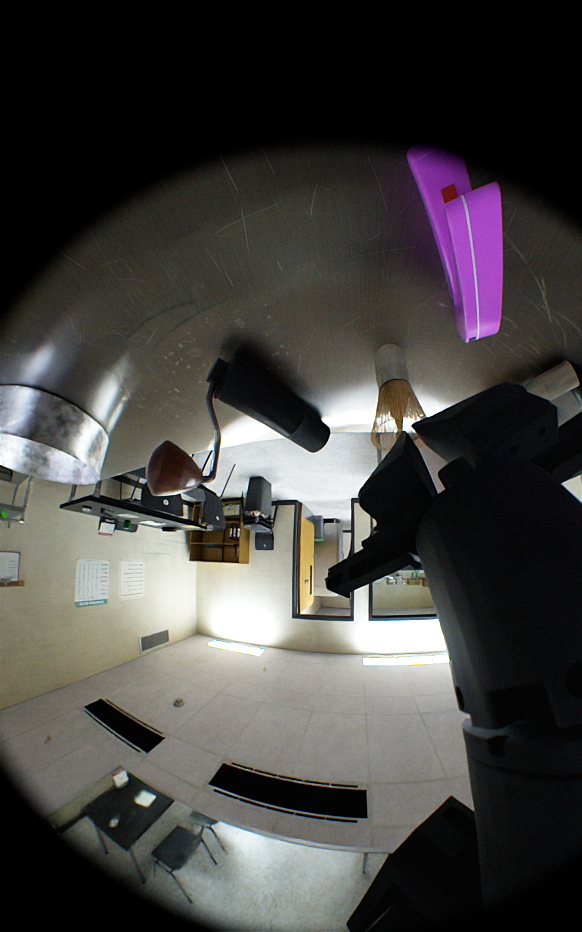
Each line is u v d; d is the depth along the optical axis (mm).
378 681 2217
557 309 68
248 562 3405
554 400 159
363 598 3145
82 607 1408
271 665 2568
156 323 97
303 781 894
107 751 671
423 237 55
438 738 1206
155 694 1468
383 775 934
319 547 4882
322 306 112
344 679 2289
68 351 79
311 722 1506
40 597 969
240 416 248
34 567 938
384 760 1065
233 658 2636
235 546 3182
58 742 508
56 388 106
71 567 1327
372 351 155
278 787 832
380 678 2285
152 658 2137
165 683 1697
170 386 171
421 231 52
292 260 75
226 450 1767
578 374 109
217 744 1096
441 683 2019
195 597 3454
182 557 3172
